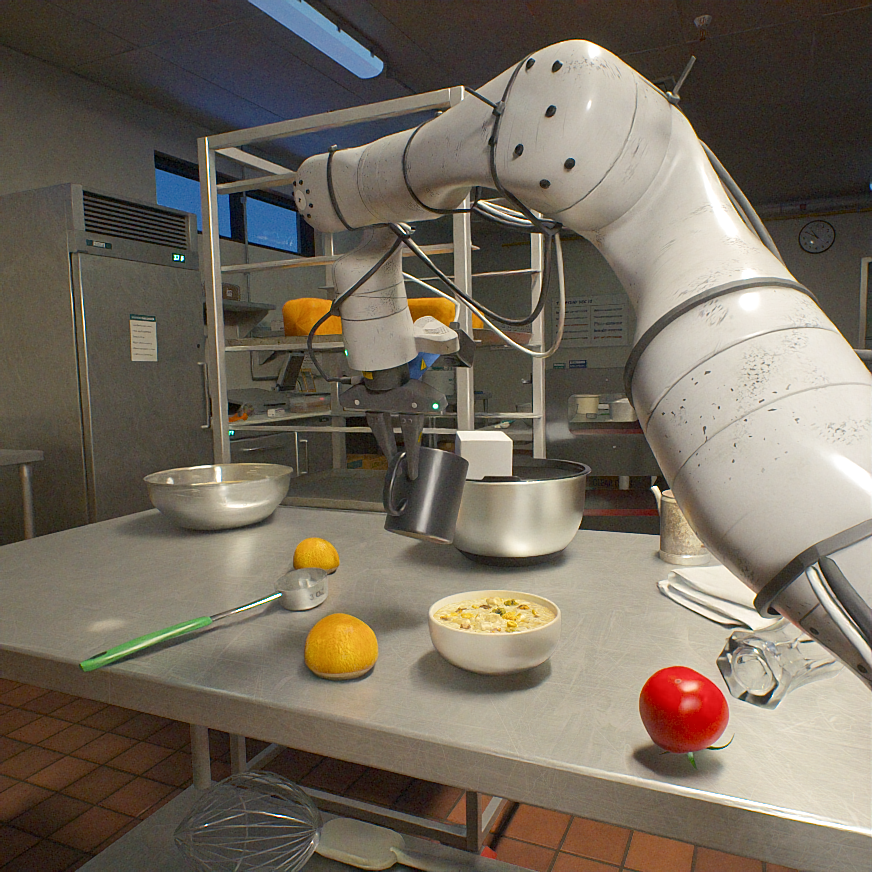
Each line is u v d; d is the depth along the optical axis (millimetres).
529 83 397
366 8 3223
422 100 1433
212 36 3458
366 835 1441
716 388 282
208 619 816
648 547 1154
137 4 3141
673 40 3620
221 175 4975
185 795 1635
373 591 961
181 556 1169
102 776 2152
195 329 3601
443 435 8335
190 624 800
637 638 776
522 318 8738
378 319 702
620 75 379
